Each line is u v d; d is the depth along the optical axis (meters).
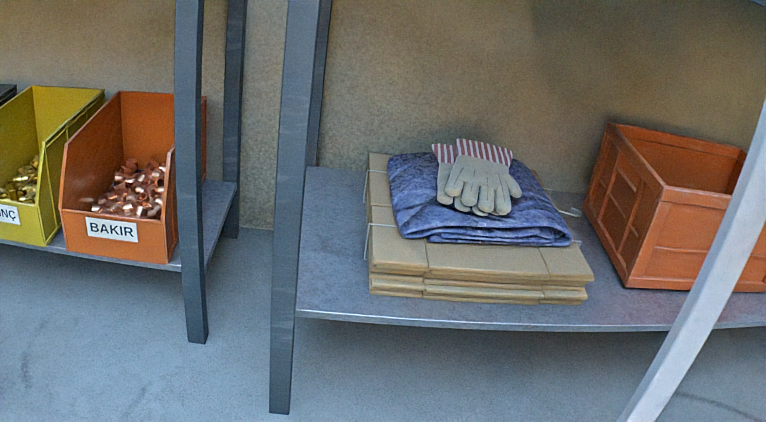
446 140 1.309
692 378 1.046
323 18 1.120
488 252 0.910
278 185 0.707
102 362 0.950
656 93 1.244
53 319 1.021
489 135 1.303
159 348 1.012
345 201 1.150
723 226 0.398
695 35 1.169
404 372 1.042
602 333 1.181
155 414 0.870
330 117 1.284
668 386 0.453
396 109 1.275
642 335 1.179
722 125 1.278
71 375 0.904
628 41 1.186
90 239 0.960
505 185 0.971
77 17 1.161
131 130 1.229
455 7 1.164
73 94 1.186
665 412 0.959
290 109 0.660
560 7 1.157
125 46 1.199
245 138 1.308
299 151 0.686
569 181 1.358
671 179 1.173
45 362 0.915
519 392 1.012
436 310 0.879
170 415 0.875
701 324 0.418
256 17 1.176
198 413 0.890
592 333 1.180
